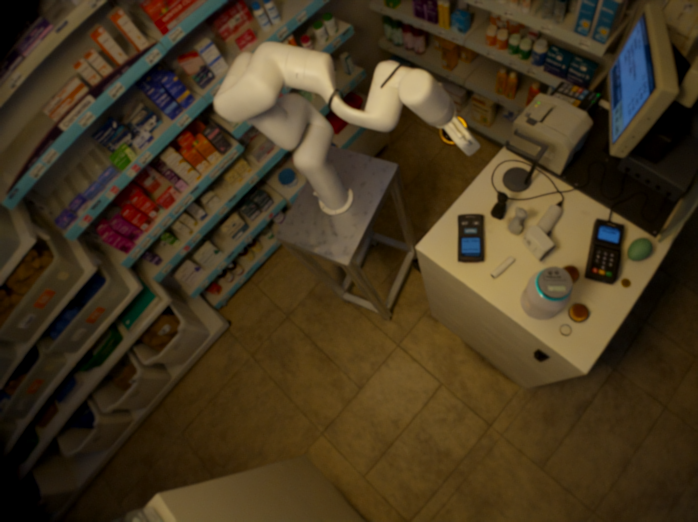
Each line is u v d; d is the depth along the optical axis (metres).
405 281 2.152
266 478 1.406
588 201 1.122
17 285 1.154
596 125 1.201
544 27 1.428
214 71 1.385
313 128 1.080
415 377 1.949
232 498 1.135
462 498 1.702
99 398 1.790
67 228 1.259
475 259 1.096
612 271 1.006
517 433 1.762
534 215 1.138
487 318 1.234
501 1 1.491
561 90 1.239
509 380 1.858
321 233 1.311
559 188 1.155
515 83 1.830
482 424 1.808
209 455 1.992
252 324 2.233
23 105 1.115
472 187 1.213
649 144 0.993
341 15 1.983
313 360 2.084
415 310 2.079
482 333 1.478
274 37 1.441
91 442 1.794
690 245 1.913
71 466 1.973
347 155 1.415
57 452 1.997
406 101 0.721
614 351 1.808
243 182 1.812
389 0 1.942
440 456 1.790
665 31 0.772
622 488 1.579
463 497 1.703
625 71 0.911
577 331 0.994
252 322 2.238
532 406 1.793
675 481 1.535
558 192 1.142
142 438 2.096
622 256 1.042
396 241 2.102
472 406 1.847
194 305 2.207
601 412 1.720
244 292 2.323
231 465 1.951
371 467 1.828
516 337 1.162
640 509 1.527
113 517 1.945
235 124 1.578
